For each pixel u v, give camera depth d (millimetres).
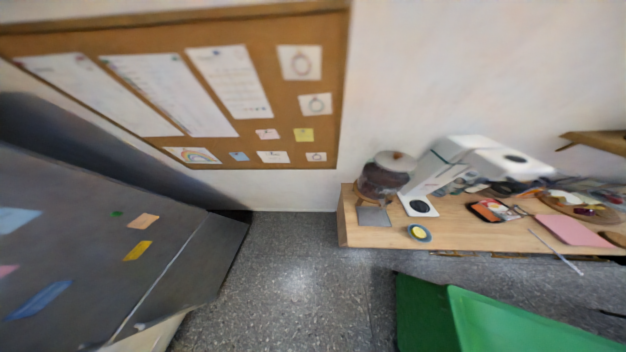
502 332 419
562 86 350
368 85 361
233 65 320
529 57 301
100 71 339
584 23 255
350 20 250
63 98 418
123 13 251
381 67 325
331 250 1220
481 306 469
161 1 246
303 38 276
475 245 559
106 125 510
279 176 832
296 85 356
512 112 418
